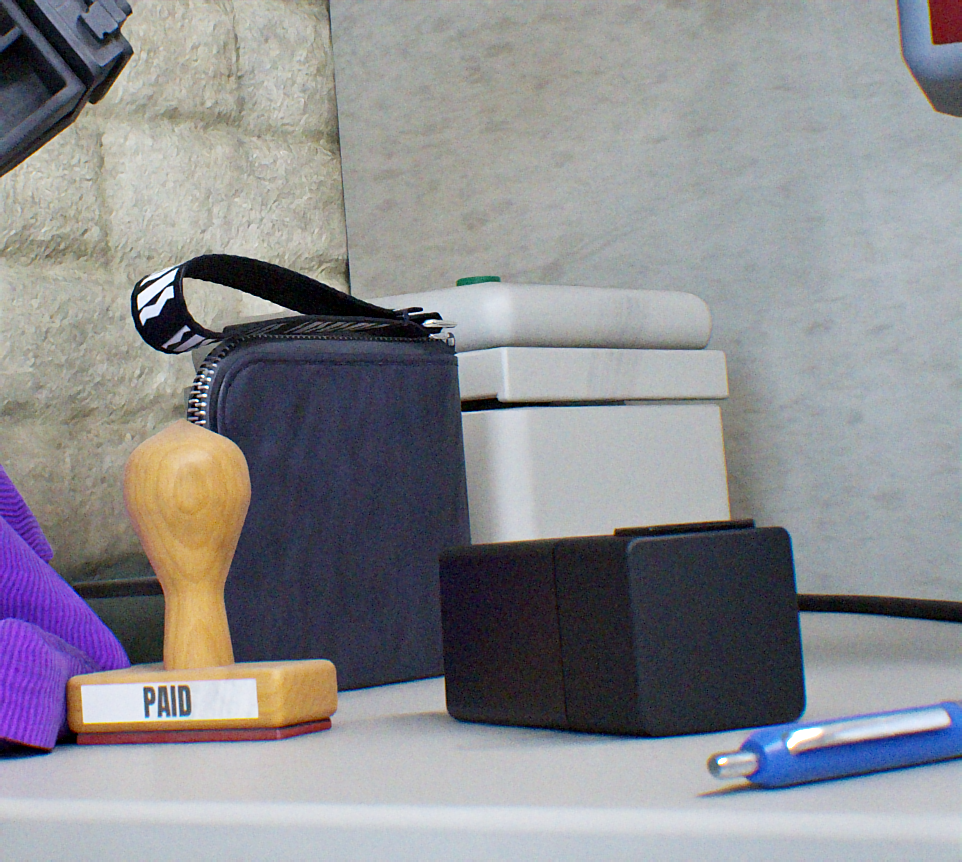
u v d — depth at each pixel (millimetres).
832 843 383
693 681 531
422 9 1208
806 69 1076
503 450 870
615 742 527
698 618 533
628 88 1133
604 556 539
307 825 449
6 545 686
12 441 1051
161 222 1135
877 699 587
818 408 1067
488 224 1180
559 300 900
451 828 429
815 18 1074
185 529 611
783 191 1081
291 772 513
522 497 869
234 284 751
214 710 600
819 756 424
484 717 595
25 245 1070
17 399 1054
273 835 453
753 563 540
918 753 438
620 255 1133
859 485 1054
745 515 1088
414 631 780
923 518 1035
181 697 605
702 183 1107
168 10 1155
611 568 537
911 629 865
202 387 721
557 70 1157
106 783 518
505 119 1175
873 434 1051
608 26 1140
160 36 1149
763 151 1088
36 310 1067
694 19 1112
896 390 1045
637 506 920
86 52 682
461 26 1193
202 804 468
